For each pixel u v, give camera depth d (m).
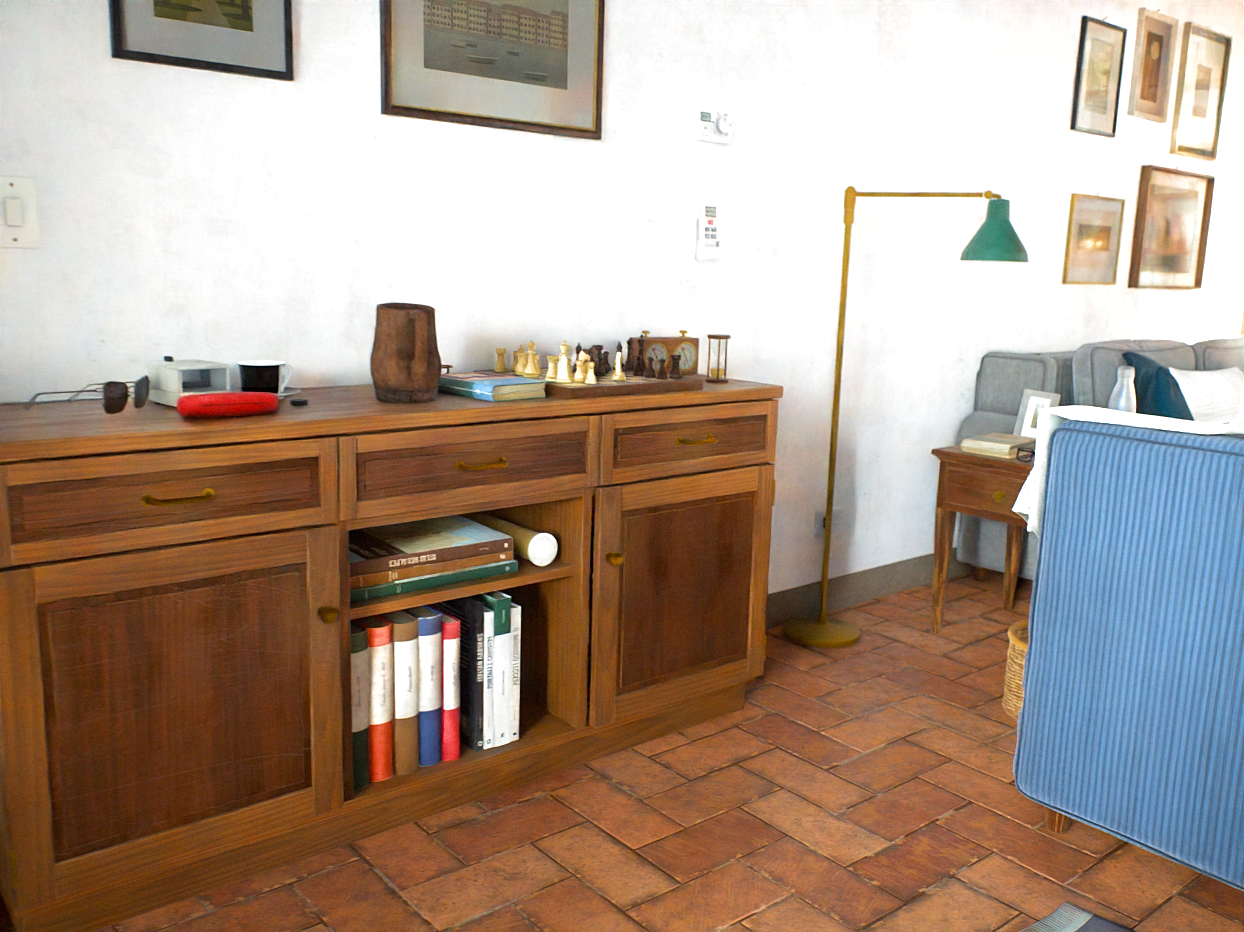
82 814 1.617
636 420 2.191
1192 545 1.783
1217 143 4.544
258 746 1.781
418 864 1.913
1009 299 3.766
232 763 1.756
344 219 2.169
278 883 1.843
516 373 2.298
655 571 2.298
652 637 2.324
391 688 1.995
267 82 2.029
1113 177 4.088
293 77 2.039
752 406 2.403
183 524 1.641
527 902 1.810
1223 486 1.739
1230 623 1.747
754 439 2.429
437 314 2.338
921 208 3.365
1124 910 1.838
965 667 2.948
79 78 1.829
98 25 1.834
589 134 2.492
